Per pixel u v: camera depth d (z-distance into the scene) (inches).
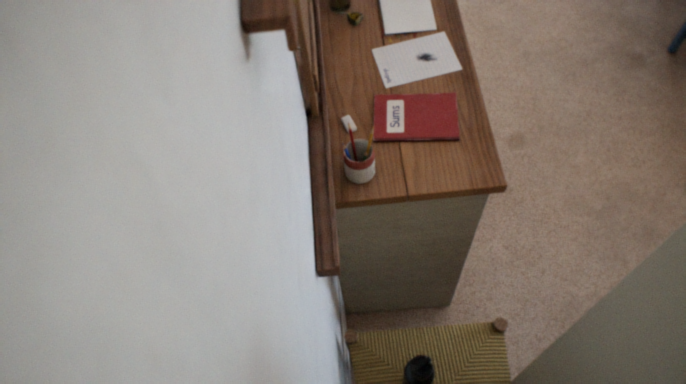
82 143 7.02
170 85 10.81
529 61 100.30
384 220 52.30
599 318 36.67
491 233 83.18
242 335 14.77
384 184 48.21
